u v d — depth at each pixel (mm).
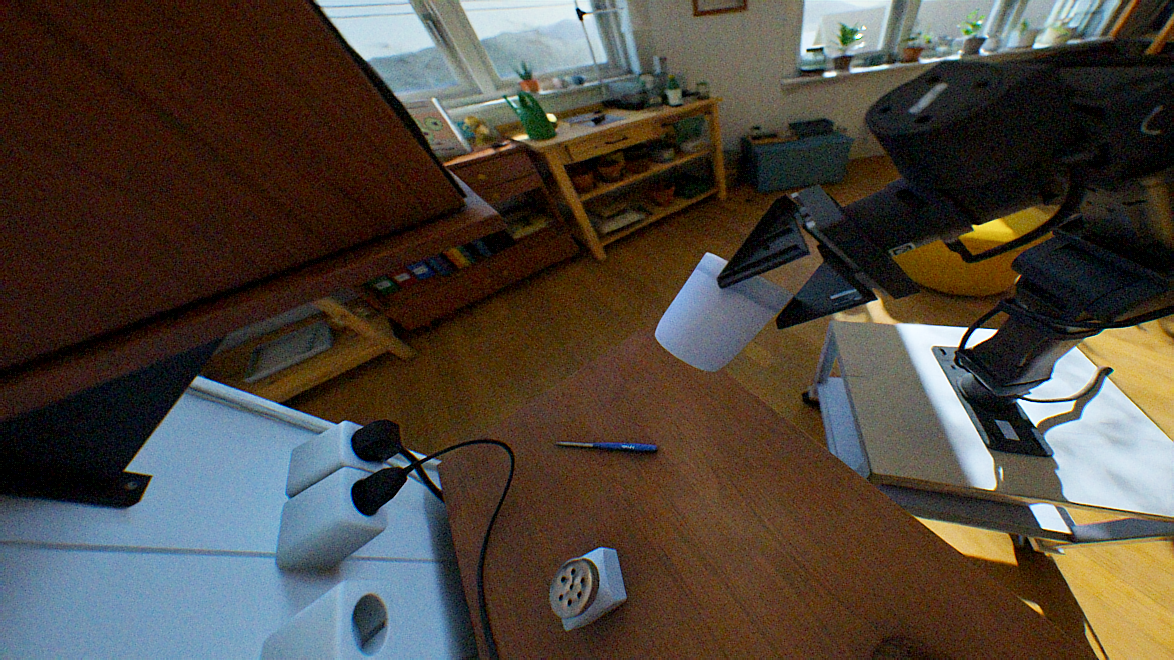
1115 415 480
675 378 544
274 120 143
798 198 259
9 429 172
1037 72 136
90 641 167
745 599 325
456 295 1398
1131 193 205
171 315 147
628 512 396
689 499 400
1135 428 464
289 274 167
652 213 1914
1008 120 148
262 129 142
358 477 318
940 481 437
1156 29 1955
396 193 184
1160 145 181
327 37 145
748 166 2326
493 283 1483
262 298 152
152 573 199
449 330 1430
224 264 149
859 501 380
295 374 1142
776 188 2227
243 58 132
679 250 1765
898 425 501
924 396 534
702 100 1723
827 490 392
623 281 1589
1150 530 453
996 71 150
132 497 210
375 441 342
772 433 454
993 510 601
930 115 158
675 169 2396
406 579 337
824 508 378
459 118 1455
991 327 1137
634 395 526
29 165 110
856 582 326
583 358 1219
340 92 154
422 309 1332
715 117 1820
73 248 122
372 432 350
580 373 573
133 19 113
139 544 203
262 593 235
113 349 131
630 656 302
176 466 245
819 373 825
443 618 342
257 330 1343
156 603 192
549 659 306
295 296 159
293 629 221
